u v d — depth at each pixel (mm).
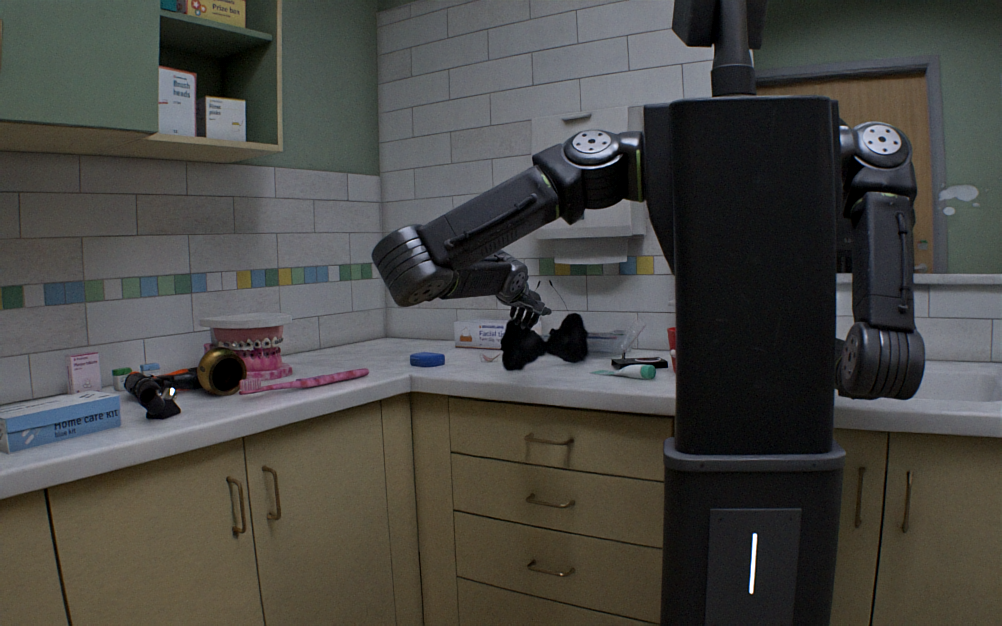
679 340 854
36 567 930
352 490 1523
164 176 1681
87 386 1430
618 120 1789
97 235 1533
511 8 2045
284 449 1361
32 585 923
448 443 1639
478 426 1587
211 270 1813
